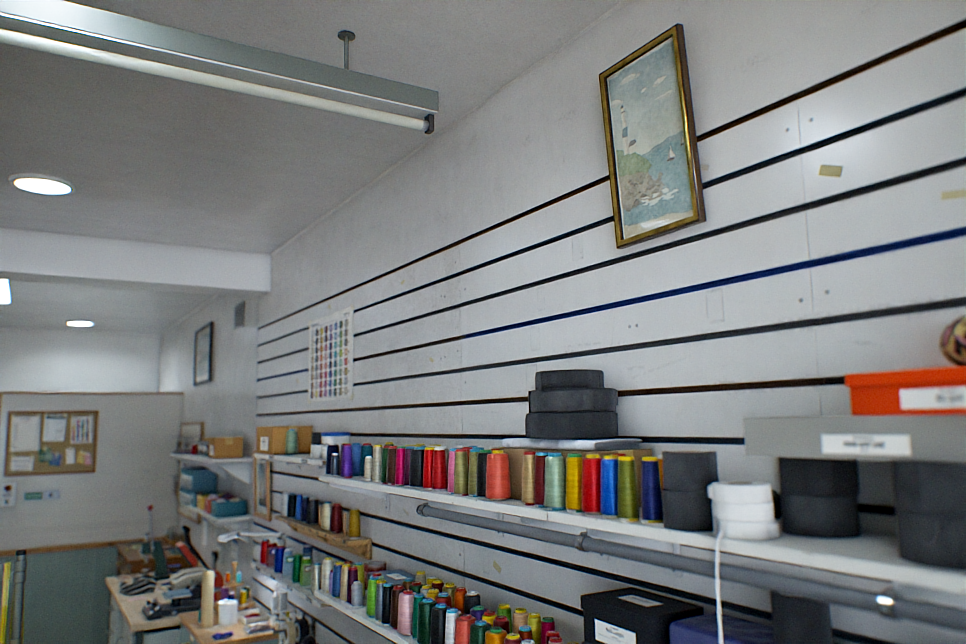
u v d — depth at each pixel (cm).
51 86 208.9
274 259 413.1
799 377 127.1
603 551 131.7
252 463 435.8
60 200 313.5
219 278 403.4
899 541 93.1
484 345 216.2
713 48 147.7
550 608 182.6
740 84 141.4
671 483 120.5
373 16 175.7
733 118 142.4
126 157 264.8
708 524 118.1
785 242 131.0
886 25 117.3
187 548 414.2
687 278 150.2
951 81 108.4
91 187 297.2
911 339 111.2
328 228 338.7
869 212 118.0
